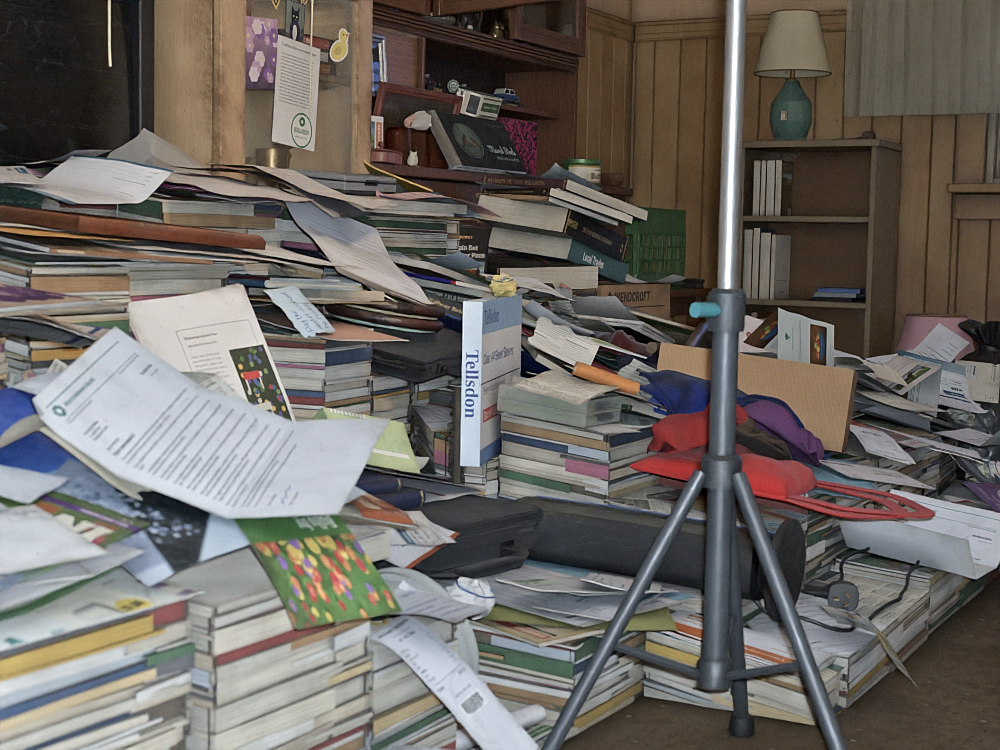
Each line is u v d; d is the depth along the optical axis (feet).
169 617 4.009
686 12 17.522
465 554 6.518
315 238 8.128
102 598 3.887
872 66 16.028
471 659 5.758
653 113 17.769
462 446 7.164
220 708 4.080
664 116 17.691
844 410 8.143
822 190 16.752
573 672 5.942
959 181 16.055
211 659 4.053
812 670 5.057
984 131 15.901
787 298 16.672
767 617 6.818
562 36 14.320
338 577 4.248
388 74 11.990
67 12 8.461
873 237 15.674
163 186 7.775
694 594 6.739
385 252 8.774
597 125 17.146
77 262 6.244
